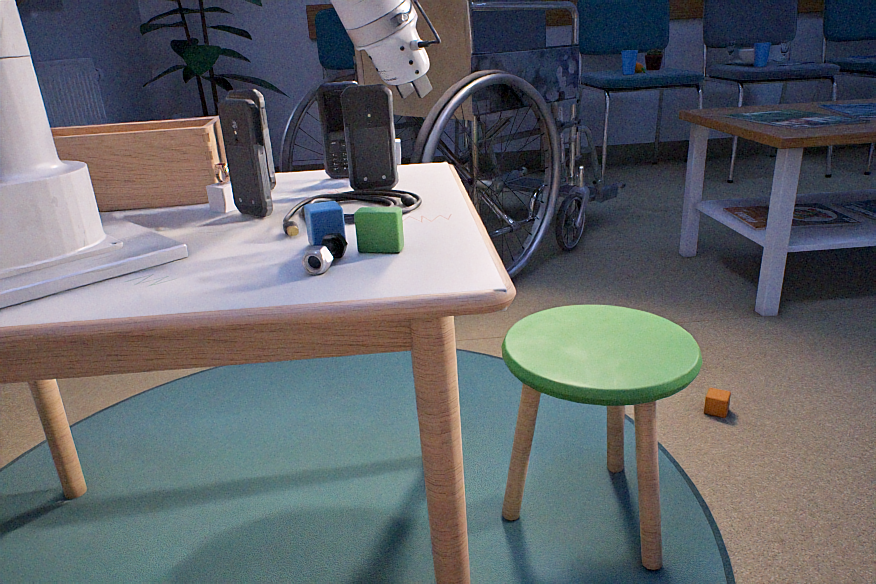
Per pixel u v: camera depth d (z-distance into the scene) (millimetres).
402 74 725
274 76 3204
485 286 520
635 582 884
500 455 1160
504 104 1801
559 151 1950
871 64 2901
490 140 1824
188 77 2934
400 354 1542
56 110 2044
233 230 711
